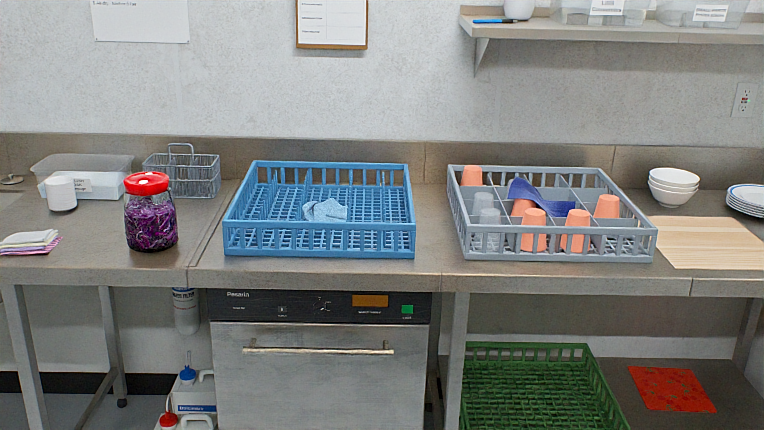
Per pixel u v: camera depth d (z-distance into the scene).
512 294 2.547
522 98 2.264
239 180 2.314
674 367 2.543
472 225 1.775
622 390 2.406
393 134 2.306
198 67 2.214
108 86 2.233
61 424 2.522
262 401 1.952
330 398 1.951
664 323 2.601
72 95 2.243
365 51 2.200
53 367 2.644
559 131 2.308
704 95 2.267
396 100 2.262
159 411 2.603
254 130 2.295
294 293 1.822
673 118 2.296
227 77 2.227
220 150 2.294
